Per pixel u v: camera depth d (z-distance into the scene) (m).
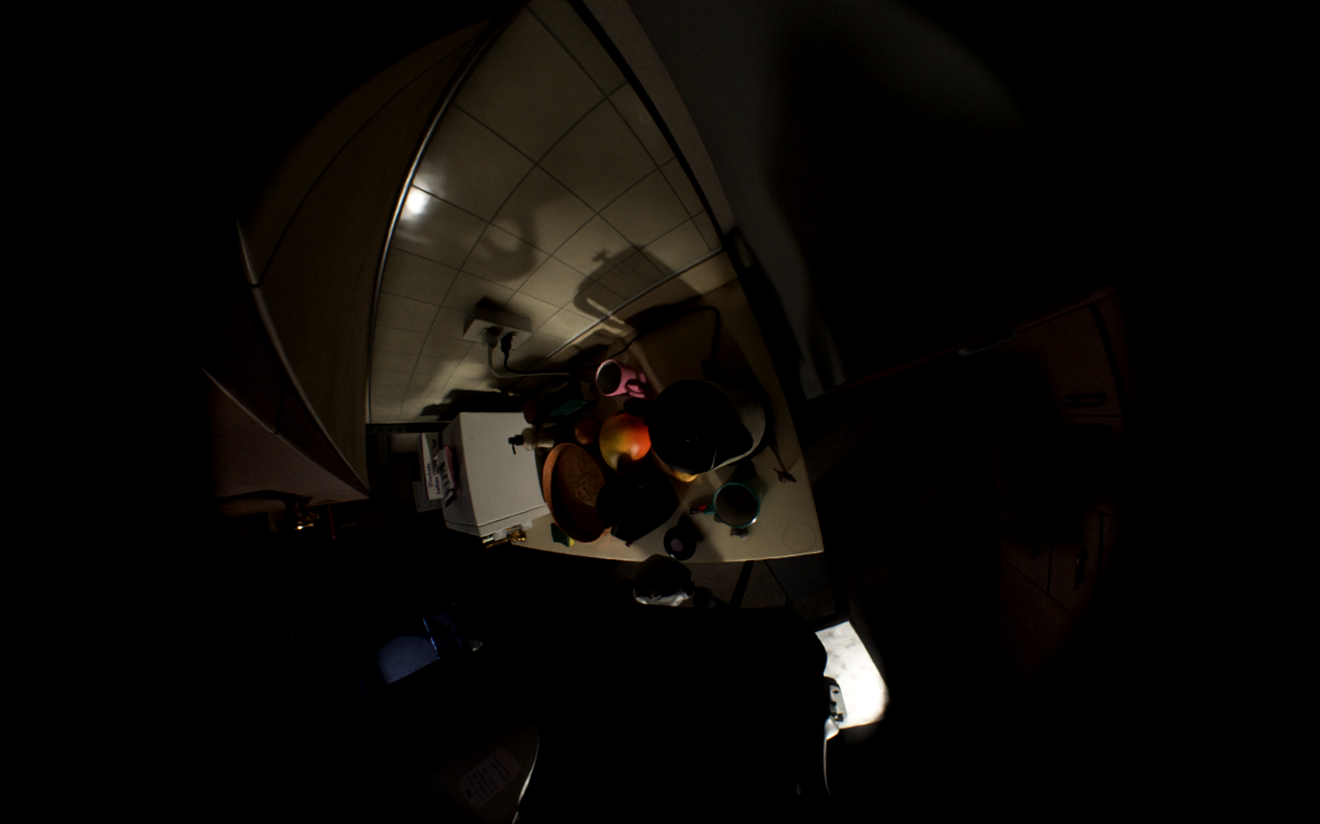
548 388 0.764
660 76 0.129
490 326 0.366
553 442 0.675
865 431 1.042
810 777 0.153
